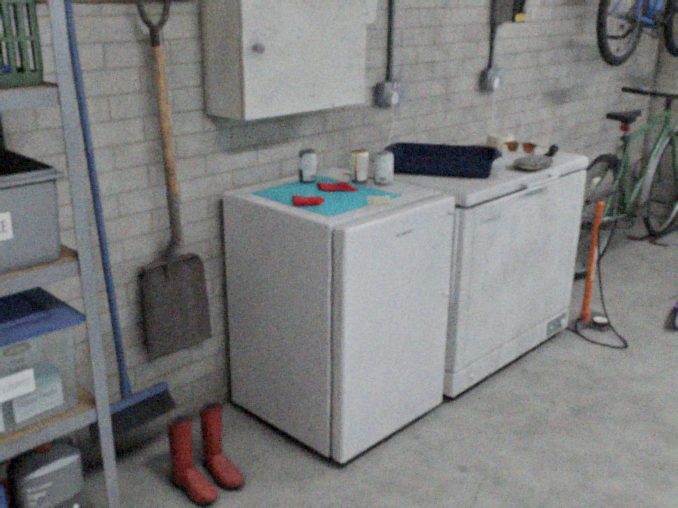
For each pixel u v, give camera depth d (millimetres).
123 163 2282
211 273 2644
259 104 2342
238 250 2536
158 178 2386
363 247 2225
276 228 2363
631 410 2832
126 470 2454
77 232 1724
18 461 1923
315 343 2366
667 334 3458
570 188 3109
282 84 2390
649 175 4469
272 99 2375
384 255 2309
